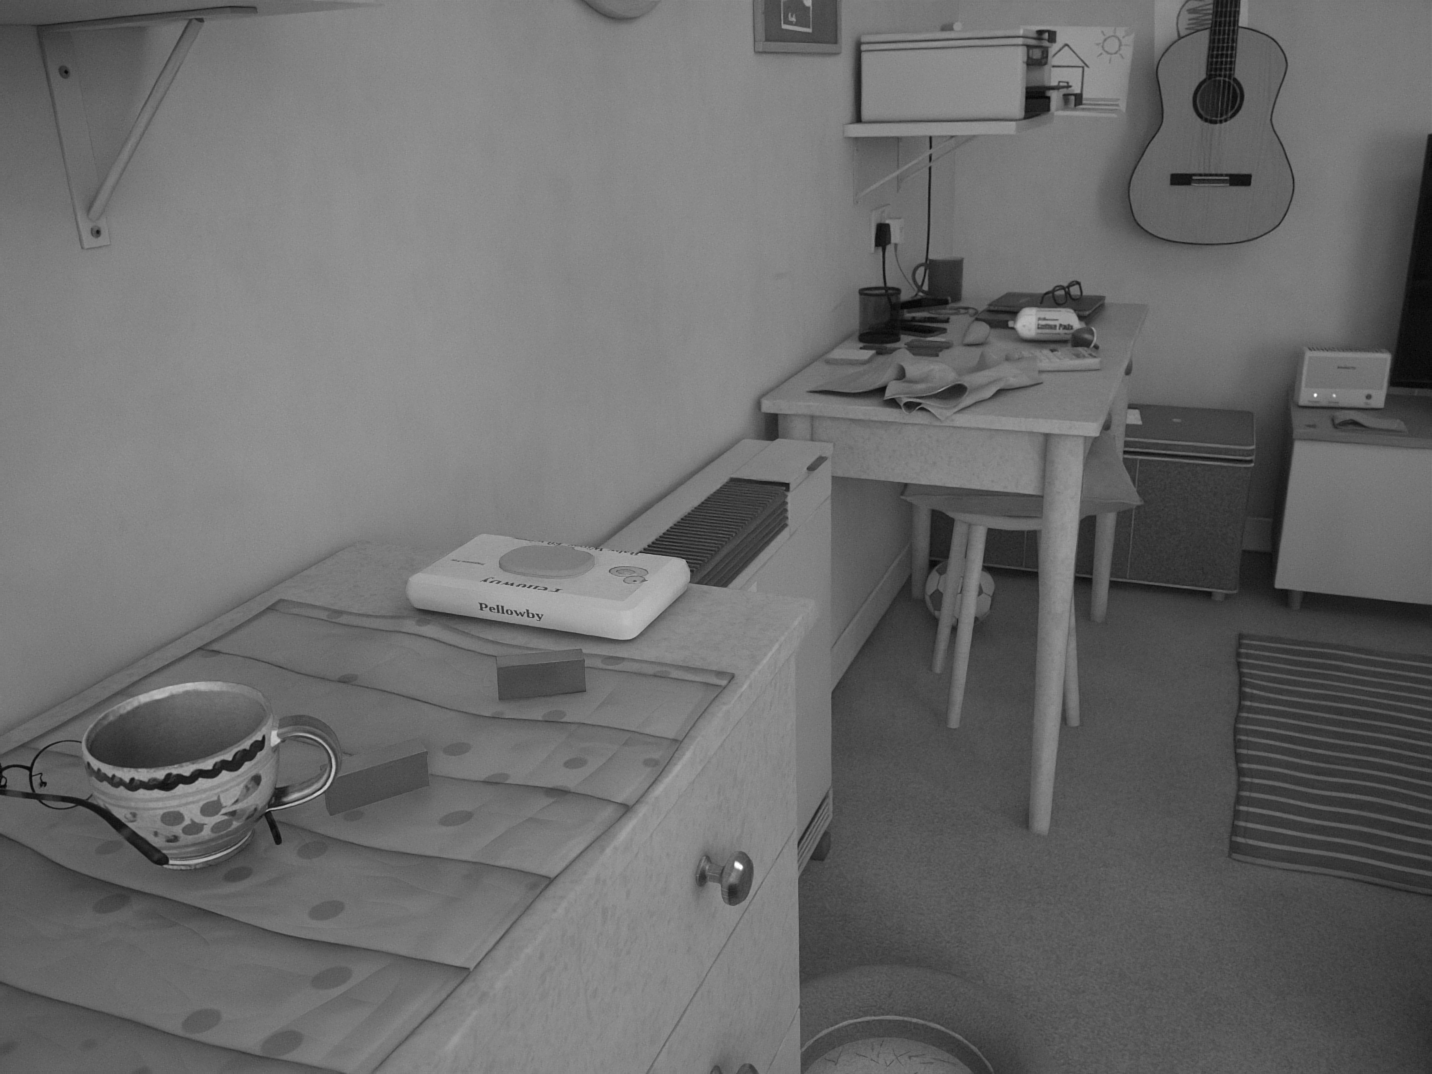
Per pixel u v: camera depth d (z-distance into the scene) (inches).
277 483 38.32
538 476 53.36
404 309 43.36
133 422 32.86
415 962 20.99
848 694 100.09
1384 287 112.83
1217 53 106.58
